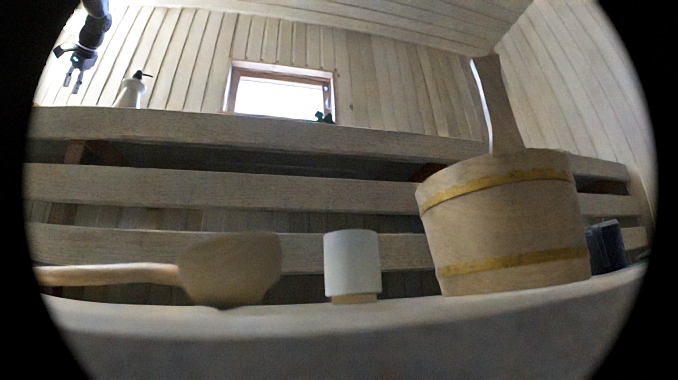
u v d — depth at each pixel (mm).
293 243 592
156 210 1069
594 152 1231
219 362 117
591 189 1202
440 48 1947
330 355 129
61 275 240
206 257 212
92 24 553
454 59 1944
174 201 564
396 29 1788
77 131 559
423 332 144
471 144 835
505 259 311
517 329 158
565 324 167
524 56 1658
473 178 351
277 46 1581
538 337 159
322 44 1666
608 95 1151
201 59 1410
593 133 1235
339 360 129
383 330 140
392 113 1582
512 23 1735
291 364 124
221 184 603
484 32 1806
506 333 155
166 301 961
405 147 766
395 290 1190
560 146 1425
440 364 139
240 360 119
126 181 552
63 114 563
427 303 224
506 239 316
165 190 567
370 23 1739
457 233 359
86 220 985
